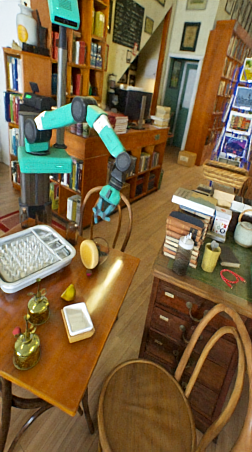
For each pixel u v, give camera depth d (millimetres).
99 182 2924
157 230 3276
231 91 6729
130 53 5020
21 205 1625
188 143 6338
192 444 973
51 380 775
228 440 1460
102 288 1134
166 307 1312
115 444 931
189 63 7113
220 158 2164
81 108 1096
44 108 2806
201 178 5511
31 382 764
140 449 933
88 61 3704
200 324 1084
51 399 735
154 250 2876
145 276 2471
